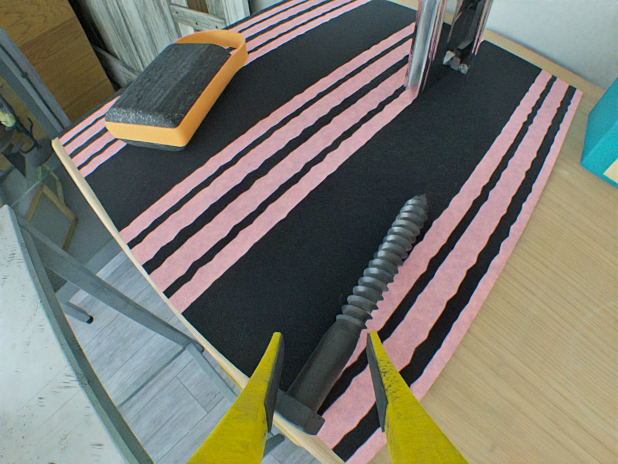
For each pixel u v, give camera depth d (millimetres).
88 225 984
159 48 963
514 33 327
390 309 172
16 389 216
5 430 200
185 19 738
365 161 223
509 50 307
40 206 824
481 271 180
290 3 360
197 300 179
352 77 273
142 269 195
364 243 192
